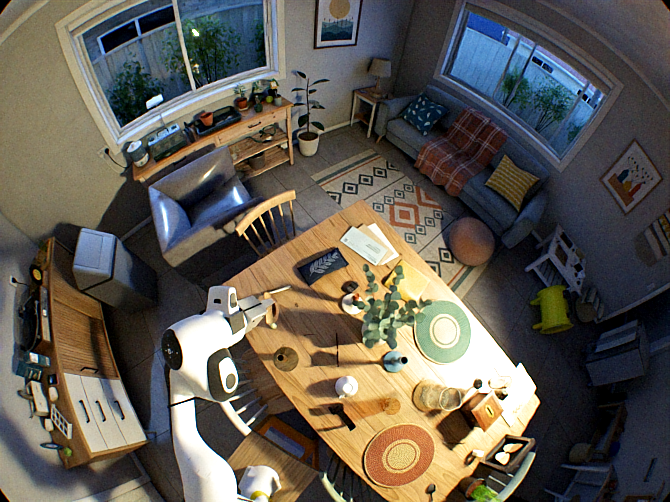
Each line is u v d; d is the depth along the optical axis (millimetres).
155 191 1292
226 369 364
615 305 1435
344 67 2121
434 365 898
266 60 1653
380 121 2428
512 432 715
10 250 544
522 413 761
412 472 654
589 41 558
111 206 1508
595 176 1290
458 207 2372
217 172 1537
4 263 453
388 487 622
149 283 1548
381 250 1140
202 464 260
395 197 2333
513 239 1839
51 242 903
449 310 1019
